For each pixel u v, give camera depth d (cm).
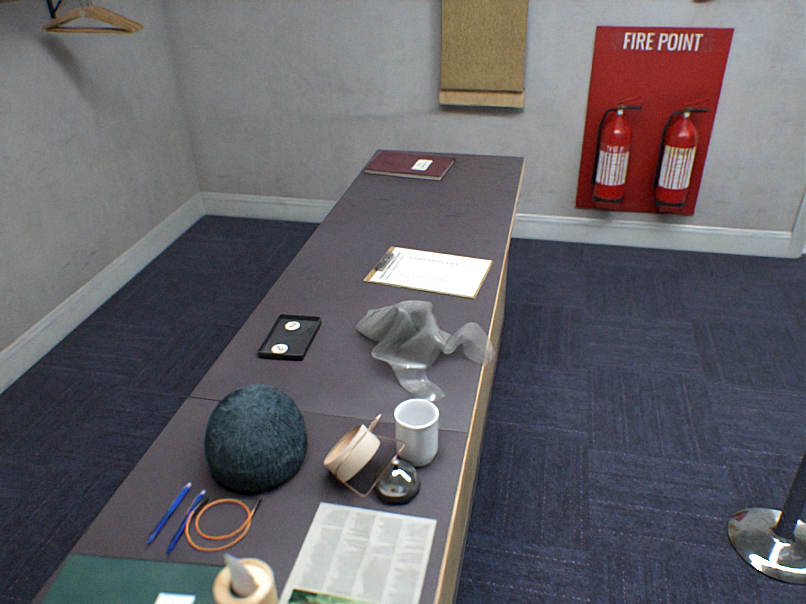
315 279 191.5
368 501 121.7
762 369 299.9
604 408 279.4
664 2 336.7
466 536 210.0
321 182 427.0
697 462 252.5
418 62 376.5
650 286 363.4
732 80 348.5
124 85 361.3
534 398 285.6
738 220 384.9
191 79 409.4
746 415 274.2
